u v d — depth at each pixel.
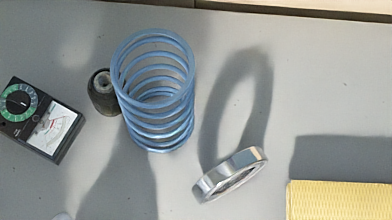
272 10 0.623
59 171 0.596
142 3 0.663
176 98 0.448
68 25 0.643
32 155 0.607
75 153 0.598
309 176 0.548
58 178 0.594
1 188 0.602
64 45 0.637
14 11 0.661
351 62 0.572
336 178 0.543
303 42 0.587
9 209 0.594
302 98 0.571
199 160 0.572
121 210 0.572
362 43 0.575
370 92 0.560
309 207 0.508
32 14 0.656
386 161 0.539
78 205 0.582
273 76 0.583
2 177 0.606
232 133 0.574
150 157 0.582
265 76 0.584
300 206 0.510
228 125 0.577
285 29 0.595
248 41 0.598
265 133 0.568
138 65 0.613
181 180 0.570
